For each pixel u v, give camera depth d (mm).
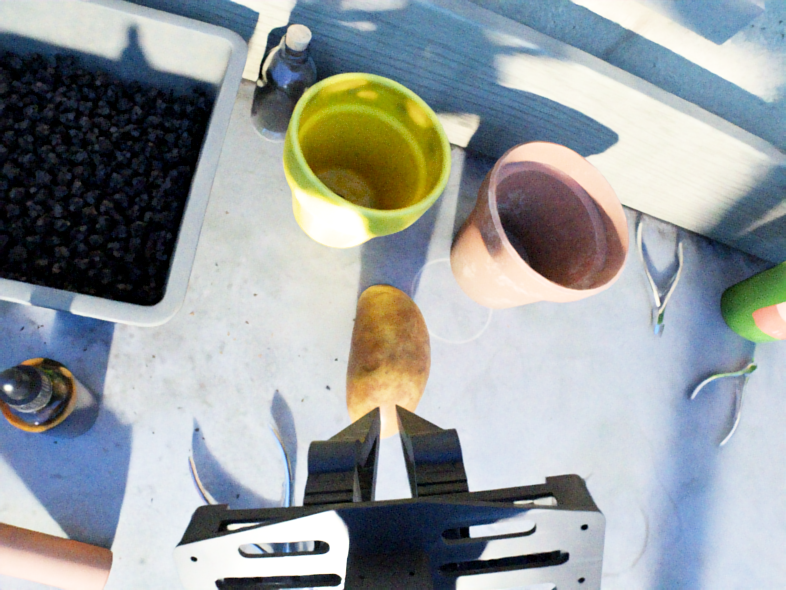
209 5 353
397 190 390
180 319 351
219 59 345
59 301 252
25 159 310
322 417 364
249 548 323
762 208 491
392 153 386
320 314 386
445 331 415
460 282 425
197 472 326
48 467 298
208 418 339
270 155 410
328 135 377
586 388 443
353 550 178
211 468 330
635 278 501
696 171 456
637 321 485
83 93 346
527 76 384
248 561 179
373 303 361
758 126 503
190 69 353
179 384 339
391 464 370
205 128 388
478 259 381
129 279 330
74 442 307
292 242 395
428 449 214
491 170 357
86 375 321
